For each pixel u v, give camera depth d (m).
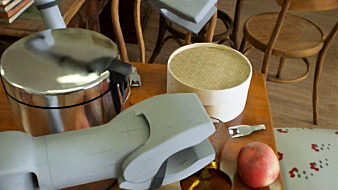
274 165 0.753
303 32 1.898
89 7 1.542
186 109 0.461
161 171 0.457
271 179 0.755
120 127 0.453
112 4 1.410
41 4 0.875
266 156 0.752
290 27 1.933
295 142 1.129
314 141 1.125
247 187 0.793
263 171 0.743
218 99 0.889
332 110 2.148
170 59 0.978
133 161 0.430
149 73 1.094
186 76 0.920
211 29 1.501
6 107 0.958
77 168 0.427
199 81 0.906
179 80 0.897
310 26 1.949
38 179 0.417
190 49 1.020
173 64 0.961
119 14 2.509
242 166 0.763
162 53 2.539
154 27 2.808
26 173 0.417
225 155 0.860
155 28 2.797
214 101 0.892
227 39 2.116
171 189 0.782
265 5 3.163
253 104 1.003
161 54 2.529
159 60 2.473
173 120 0.447
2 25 1.215
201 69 0.939
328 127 2.037
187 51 1.011
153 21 2.878
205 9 0.644
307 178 1.023
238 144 0.888
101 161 0.433
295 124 2.046
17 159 0.406
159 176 0.458
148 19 2.900
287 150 1.111
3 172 0.395
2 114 0.938
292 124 2.045
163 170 0.458
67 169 0.424
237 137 0.906
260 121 0.953
